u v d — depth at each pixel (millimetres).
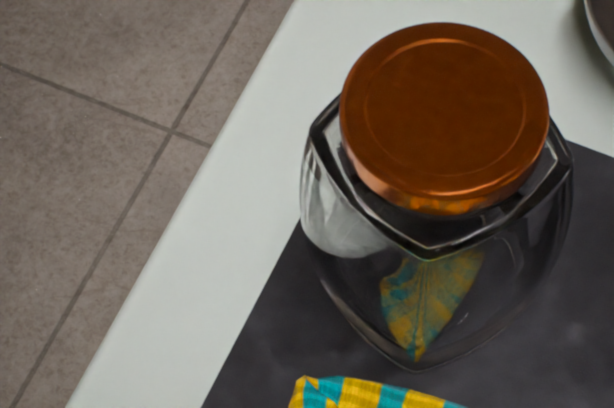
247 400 576
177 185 1481
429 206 499
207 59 1543
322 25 650
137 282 599
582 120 629
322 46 645
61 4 1573
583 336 586
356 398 571
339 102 512
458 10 653
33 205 1472
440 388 577
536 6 654
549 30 648
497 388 577
